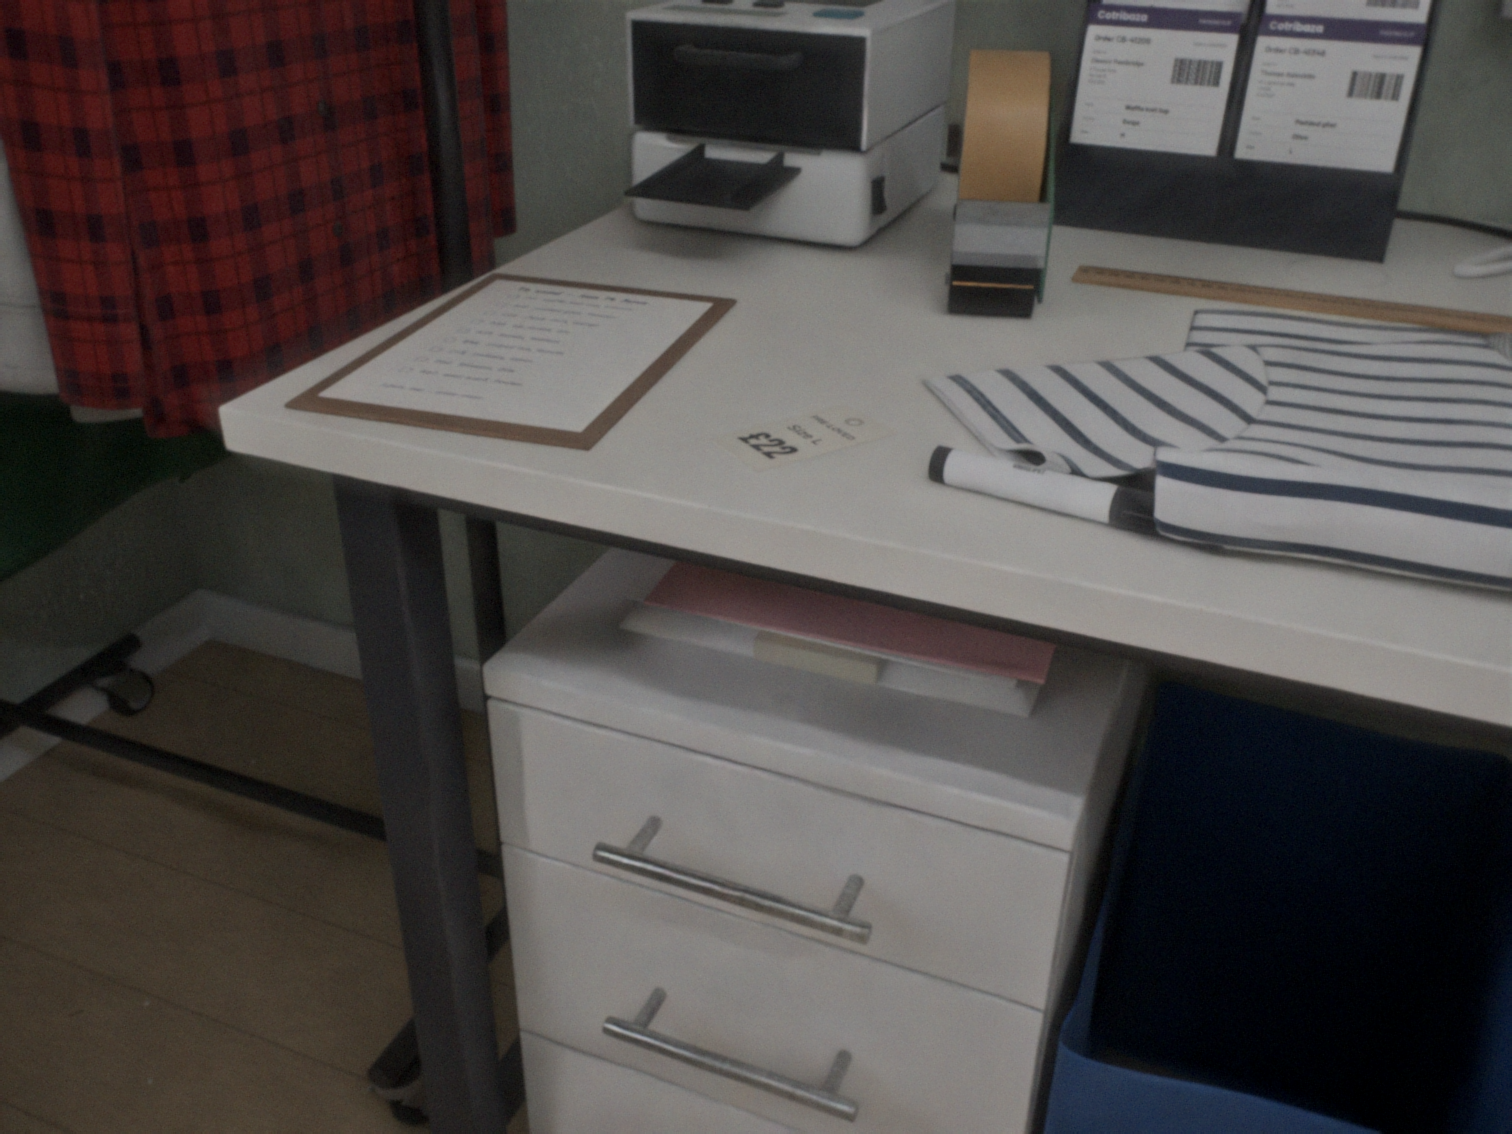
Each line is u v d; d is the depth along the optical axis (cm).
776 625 82.3
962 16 116.0
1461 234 102.1
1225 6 99.0
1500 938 90.9
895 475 63.8
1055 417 68.7
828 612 83.7
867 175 92.8
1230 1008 122.3
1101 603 55.2
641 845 79.3
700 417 69.5
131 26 83.0
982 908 74.7
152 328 88.4
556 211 140.0
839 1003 82.5
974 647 80.4
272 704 177.4
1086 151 99.5
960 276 82.1
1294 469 54.5
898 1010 80.8
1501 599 54.3
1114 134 99.8
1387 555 53.9
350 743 170.2
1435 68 104.2
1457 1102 95.0
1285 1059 122.4
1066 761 74.1
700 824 80.4
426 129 95.5
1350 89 93.2
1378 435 66.1
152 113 85.8
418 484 66.8
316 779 163.9
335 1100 123.4
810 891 79.3
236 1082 125.0
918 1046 81.5
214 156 89.1
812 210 94.5
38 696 160.1
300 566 179.0
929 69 101.6
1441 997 106.1
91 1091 123.9
